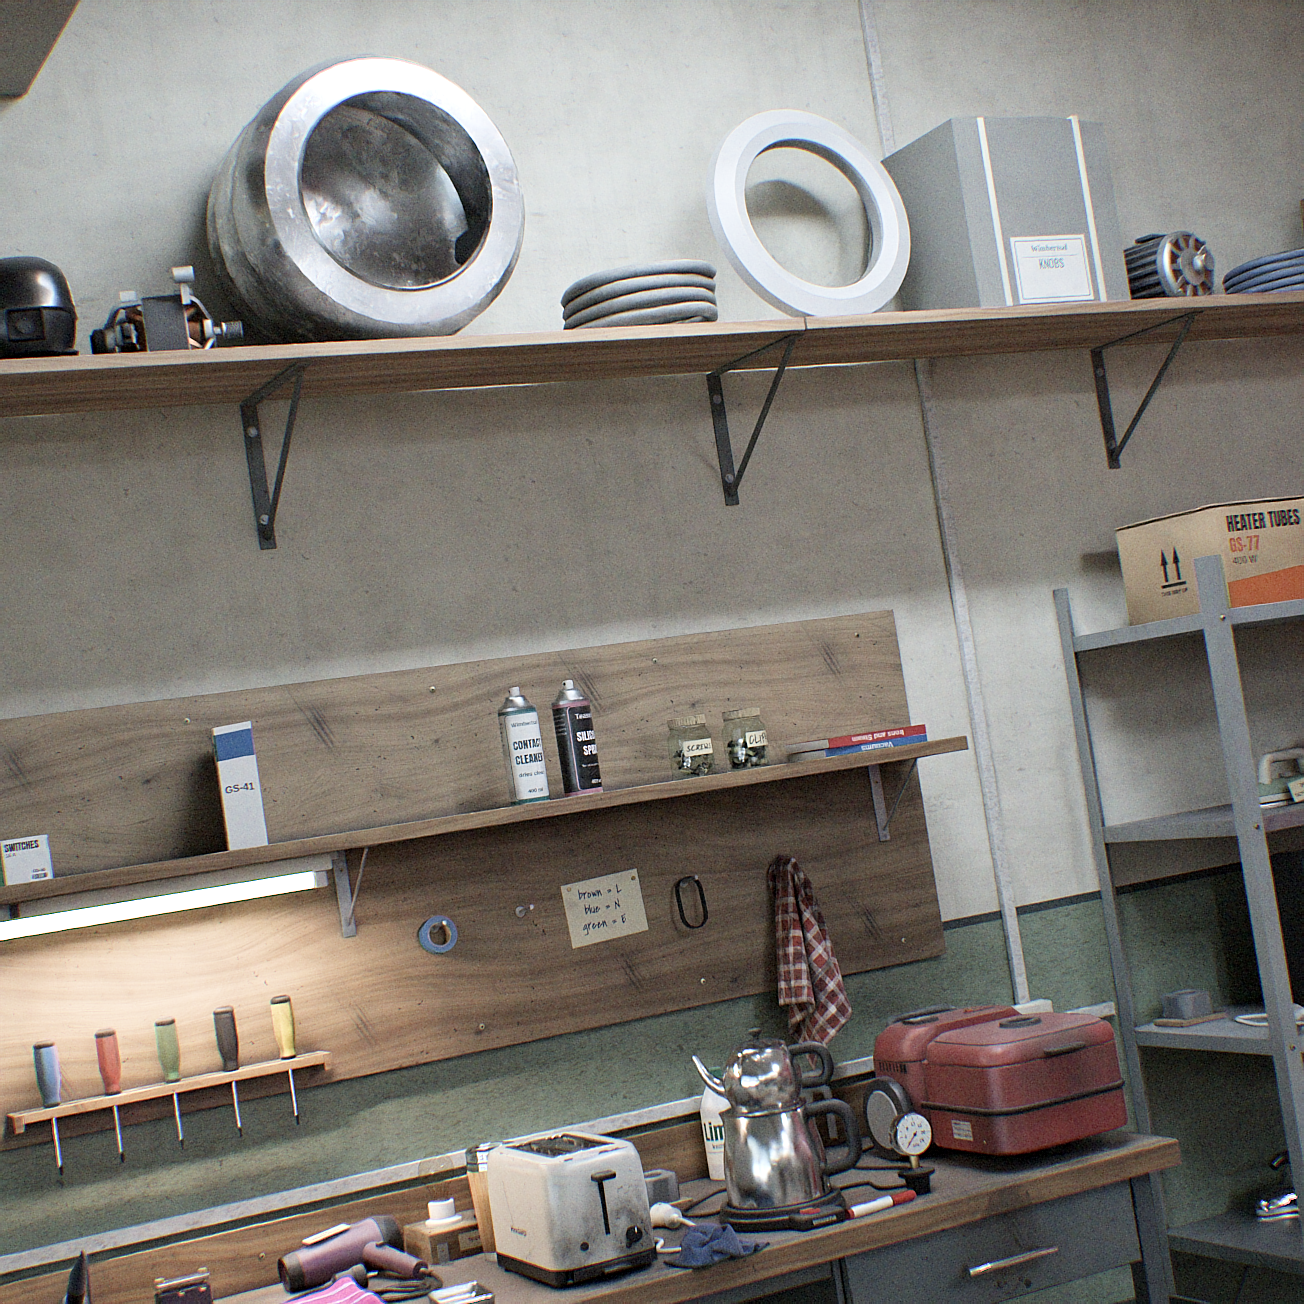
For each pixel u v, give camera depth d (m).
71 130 3.691
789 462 4.230
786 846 4.111
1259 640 4.689
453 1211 3.644
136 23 3.759
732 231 3.966
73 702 3.592
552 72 4.097
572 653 3.963
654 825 3.997
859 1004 4.171
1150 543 4.330
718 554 4.141
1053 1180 3.574
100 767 3.576
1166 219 4.700
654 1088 3.968
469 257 3.831
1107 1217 3.653
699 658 4.073
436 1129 3.783
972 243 4.083
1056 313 4.102
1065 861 4.411
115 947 3.556
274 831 3.690
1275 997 4.017
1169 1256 4.371
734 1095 3.513
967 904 4.299
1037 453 4.488
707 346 3.882
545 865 3.896
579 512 4.025
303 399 3.818
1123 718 4.511
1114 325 4.313
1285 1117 4.029
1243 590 4.183
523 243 4.033
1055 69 4.613
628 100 4.161
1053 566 4.475
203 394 3.630
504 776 3.880
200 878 3.470
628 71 4.167
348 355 3.492
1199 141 4.764
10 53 3.459
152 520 3.680
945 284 4.169
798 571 4.213
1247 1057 4.557
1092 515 4.532
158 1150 3.575
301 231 3.484
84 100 3.706
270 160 3.477
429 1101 3.783
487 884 3.845
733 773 3.843
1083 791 4.448
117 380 3.417
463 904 3.822
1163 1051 4.466
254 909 3.661
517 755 3.743
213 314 3.764
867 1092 3.906
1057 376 4.530
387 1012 3.742
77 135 3.694
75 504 3.628
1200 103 4.776
